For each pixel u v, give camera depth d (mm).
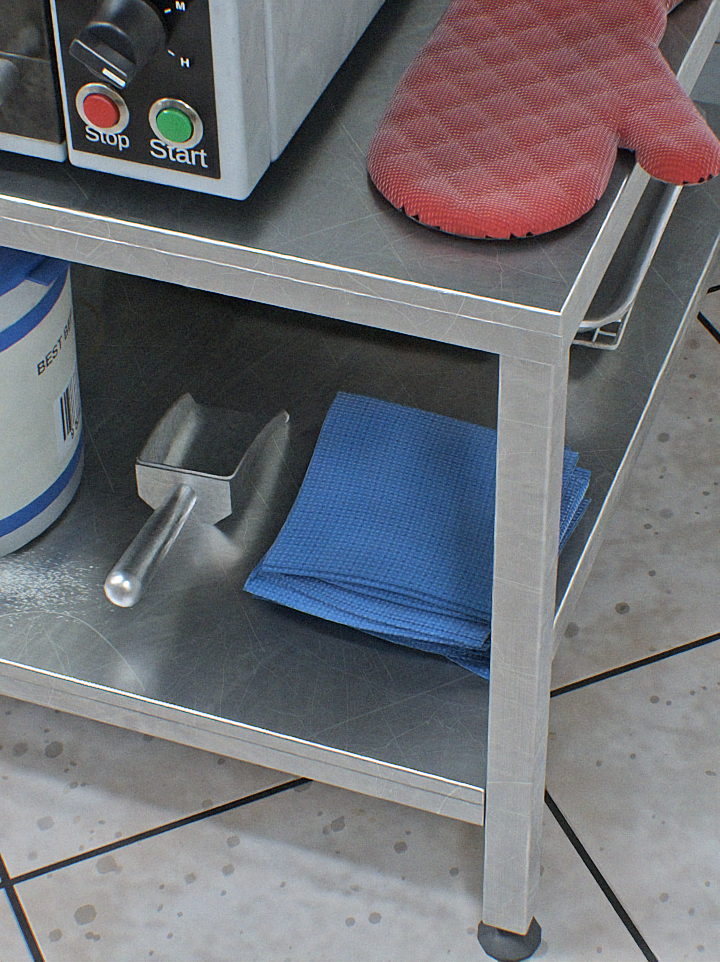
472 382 1436
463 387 1432
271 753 1238
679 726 1399
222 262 1017
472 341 996
